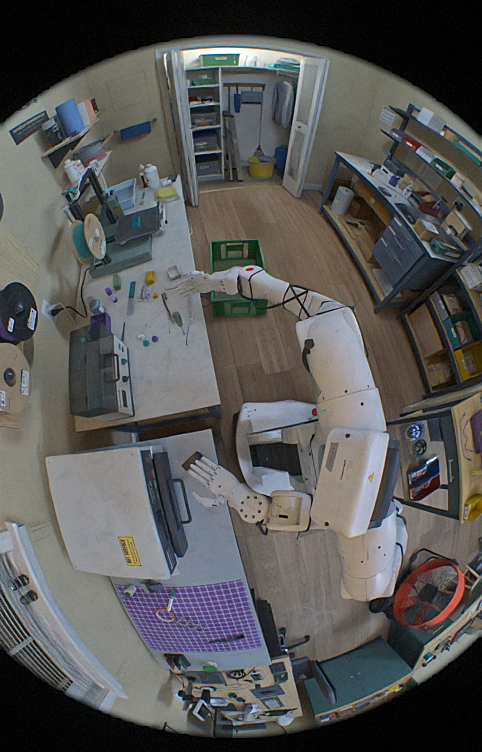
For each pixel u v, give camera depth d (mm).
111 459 568
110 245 987
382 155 1246
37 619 250
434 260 1019
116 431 1287
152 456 672
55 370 797
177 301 976
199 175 2163
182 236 1069
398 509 449
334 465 250
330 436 271
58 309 788
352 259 1957
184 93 727
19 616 176
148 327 949
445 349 1416
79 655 230
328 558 1382
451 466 794
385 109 662
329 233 2036
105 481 554
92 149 677
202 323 951
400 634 865
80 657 227
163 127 1161
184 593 670
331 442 265
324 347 321
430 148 647
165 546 545
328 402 309
